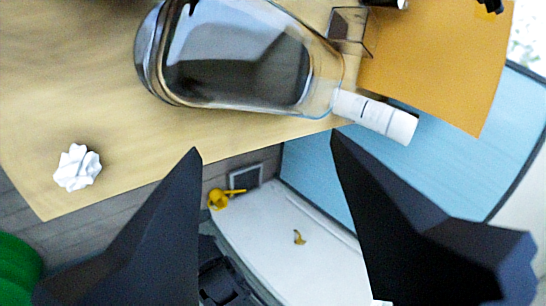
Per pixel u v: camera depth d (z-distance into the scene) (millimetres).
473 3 103
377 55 334
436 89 255
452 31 171
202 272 218
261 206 1486
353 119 347
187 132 180
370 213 53
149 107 133
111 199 699
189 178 64
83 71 66
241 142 248
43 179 58
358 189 59
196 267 60
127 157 134
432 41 217
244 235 1193
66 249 447
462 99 213
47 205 63
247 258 1028
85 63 64
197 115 180
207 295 184
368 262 57
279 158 1668
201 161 78
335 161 76
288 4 172
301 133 342
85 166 83
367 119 315
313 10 203
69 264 459
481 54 143
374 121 304
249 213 1394
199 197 71
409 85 303
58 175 61
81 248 548
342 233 1307
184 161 63
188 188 63
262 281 985
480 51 142
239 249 1089
